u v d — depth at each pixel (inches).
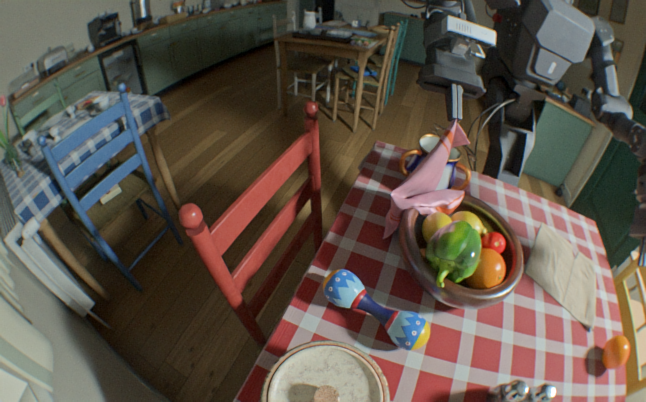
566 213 23.70
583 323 14.01
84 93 72.64
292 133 87.94
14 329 5.29
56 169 22.77
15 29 37.01
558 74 21.17
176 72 115.44
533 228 21.92
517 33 20.81
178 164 74.36
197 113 98.71
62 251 29.95
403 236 16.97
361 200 23.48
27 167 25.96
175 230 50.42
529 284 17.47
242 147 81.20
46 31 52.88
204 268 50.56
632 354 11.01
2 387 3.93
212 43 129.94
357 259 19.16
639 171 11.27
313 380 9.30
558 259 19.02
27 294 16.80
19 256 19.81
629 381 9.54
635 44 28.90
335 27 94.63
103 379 18.39
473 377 12.84
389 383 13.01
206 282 48.37
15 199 20.70
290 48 78.12
